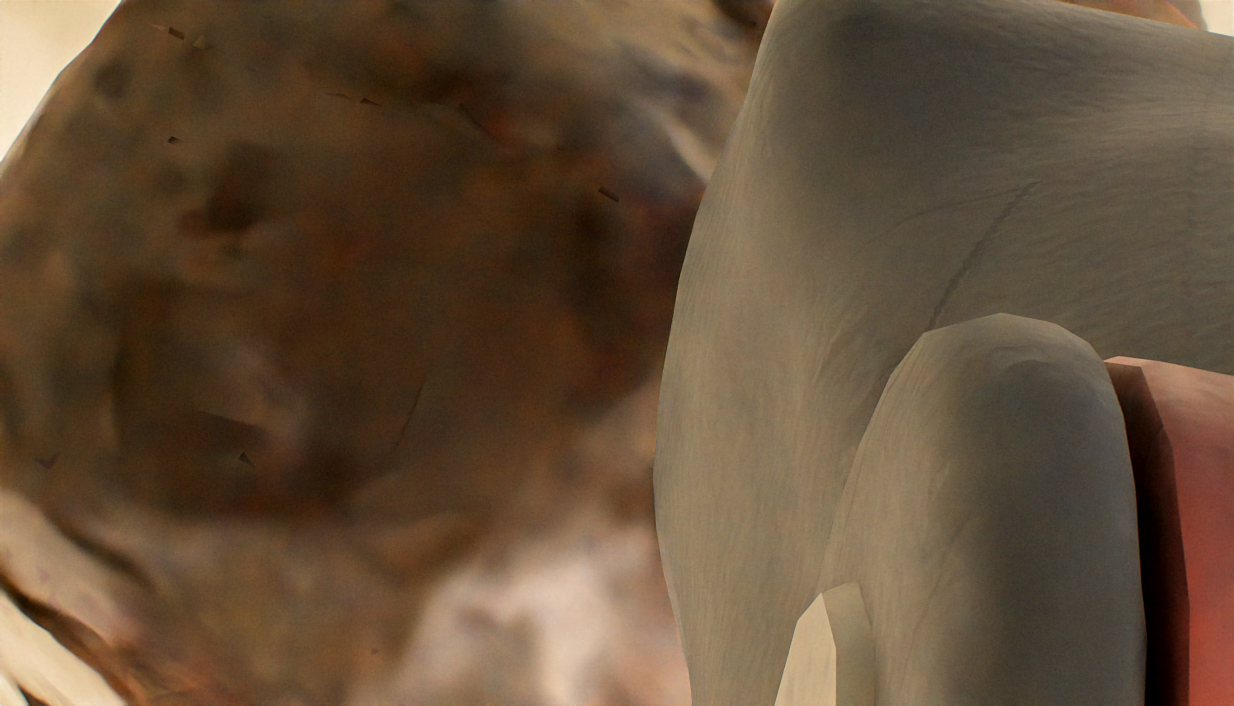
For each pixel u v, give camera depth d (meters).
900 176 0.068
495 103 0.101
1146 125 0.068
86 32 0.150
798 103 0.071
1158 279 0.062
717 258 0.073
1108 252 0.064
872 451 0.053
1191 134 0.067
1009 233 0.066
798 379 0.067
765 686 0.063
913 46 0.071
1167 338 0.060
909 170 0.068
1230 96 0.071
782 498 0.066
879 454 0.052
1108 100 0.070
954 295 0.064
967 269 0.065
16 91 0.152
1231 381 0.051
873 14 0.072
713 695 0.066
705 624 0.069
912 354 0.053
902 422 0.051
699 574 0.070
